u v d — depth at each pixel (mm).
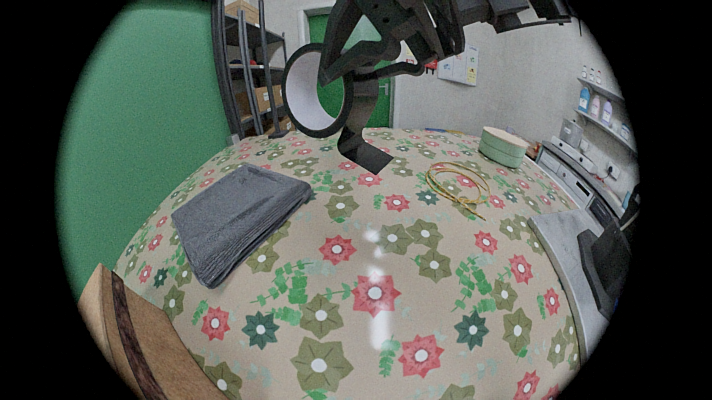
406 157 354
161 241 172
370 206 233
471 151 390
